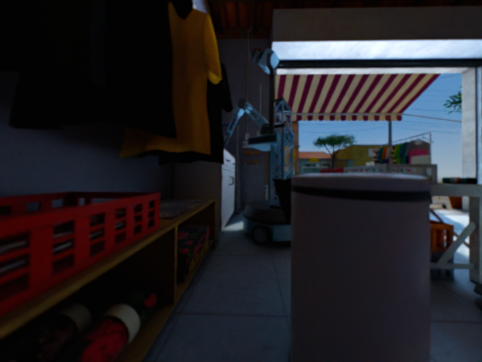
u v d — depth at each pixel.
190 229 0.958
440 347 0.494
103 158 0.684
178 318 0.585
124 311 0.425
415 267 0.260
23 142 0.447
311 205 0.334
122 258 0.340
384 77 3.115
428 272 0.276
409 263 0.258
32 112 0.360
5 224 0.194
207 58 0.663
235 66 2.501
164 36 0.385
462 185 0.731
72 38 0.197
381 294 0.260
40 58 0.183
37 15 0.185
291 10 2.026
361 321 0.269
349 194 0.280
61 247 0.303
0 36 0.192
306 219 0.346
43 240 0.229
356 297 0.273
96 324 0.395
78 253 0.275
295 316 0.384
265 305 0.648
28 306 0.206
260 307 0.637
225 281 0.792
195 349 0.481
